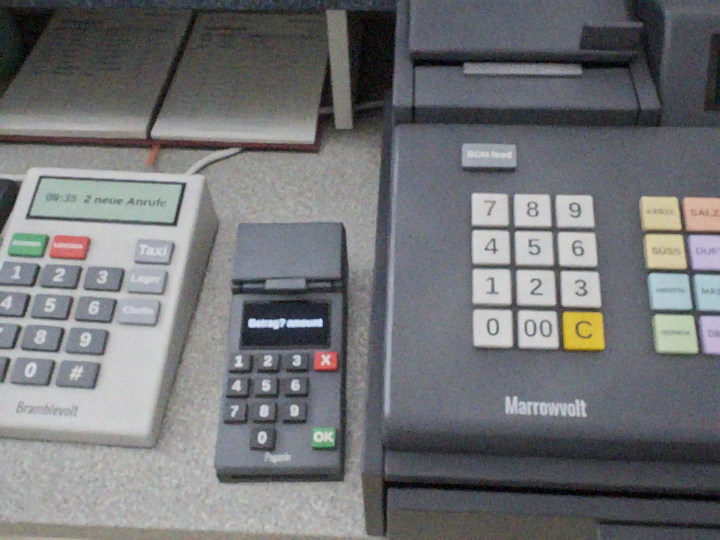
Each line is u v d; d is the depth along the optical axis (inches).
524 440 14.46
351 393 20.32
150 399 19.19
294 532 18.04
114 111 26.73
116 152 26.52
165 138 26.18
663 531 14.71
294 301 20.35
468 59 17.40
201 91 27.64
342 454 18.29
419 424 14.33
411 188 16.34
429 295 15.32
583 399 14.34
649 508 14.76
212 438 19.61
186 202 21.86
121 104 26.98
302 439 18.40
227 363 19.49
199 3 20.60
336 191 25.06
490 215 15.78
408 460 15.00
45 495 18.77
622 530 14.74
